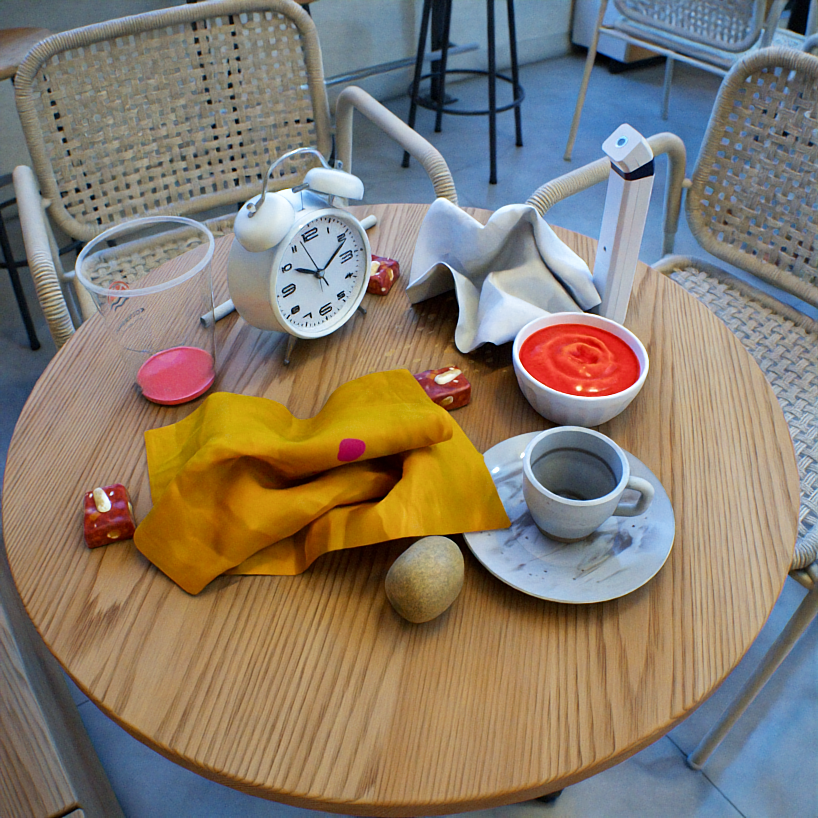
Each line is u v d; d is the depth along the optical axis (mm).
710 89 2968
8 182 1961
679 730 1153
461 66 2943
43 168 1152
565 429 487
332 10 2499
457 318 666
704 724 1158
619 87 2947
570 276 628
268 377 615
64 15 2023
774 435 567
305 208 576
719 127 1128
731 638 448
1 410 1668
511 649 447
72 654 443
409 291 654
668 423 576
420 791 388
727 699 1186
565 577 469
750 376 614
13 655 780
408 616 443
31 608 464
